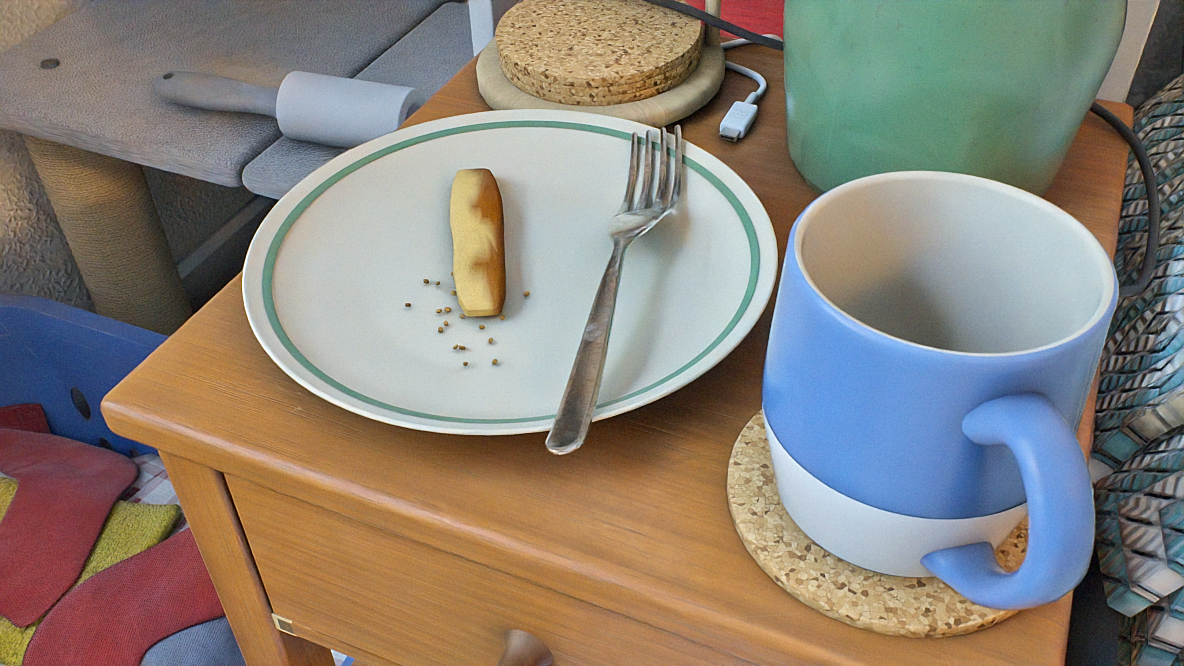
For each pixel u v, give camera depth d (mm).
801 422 285
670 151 460
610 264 391
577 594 328
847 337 258
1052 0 377
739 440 351
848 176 439
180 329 408
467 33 978
